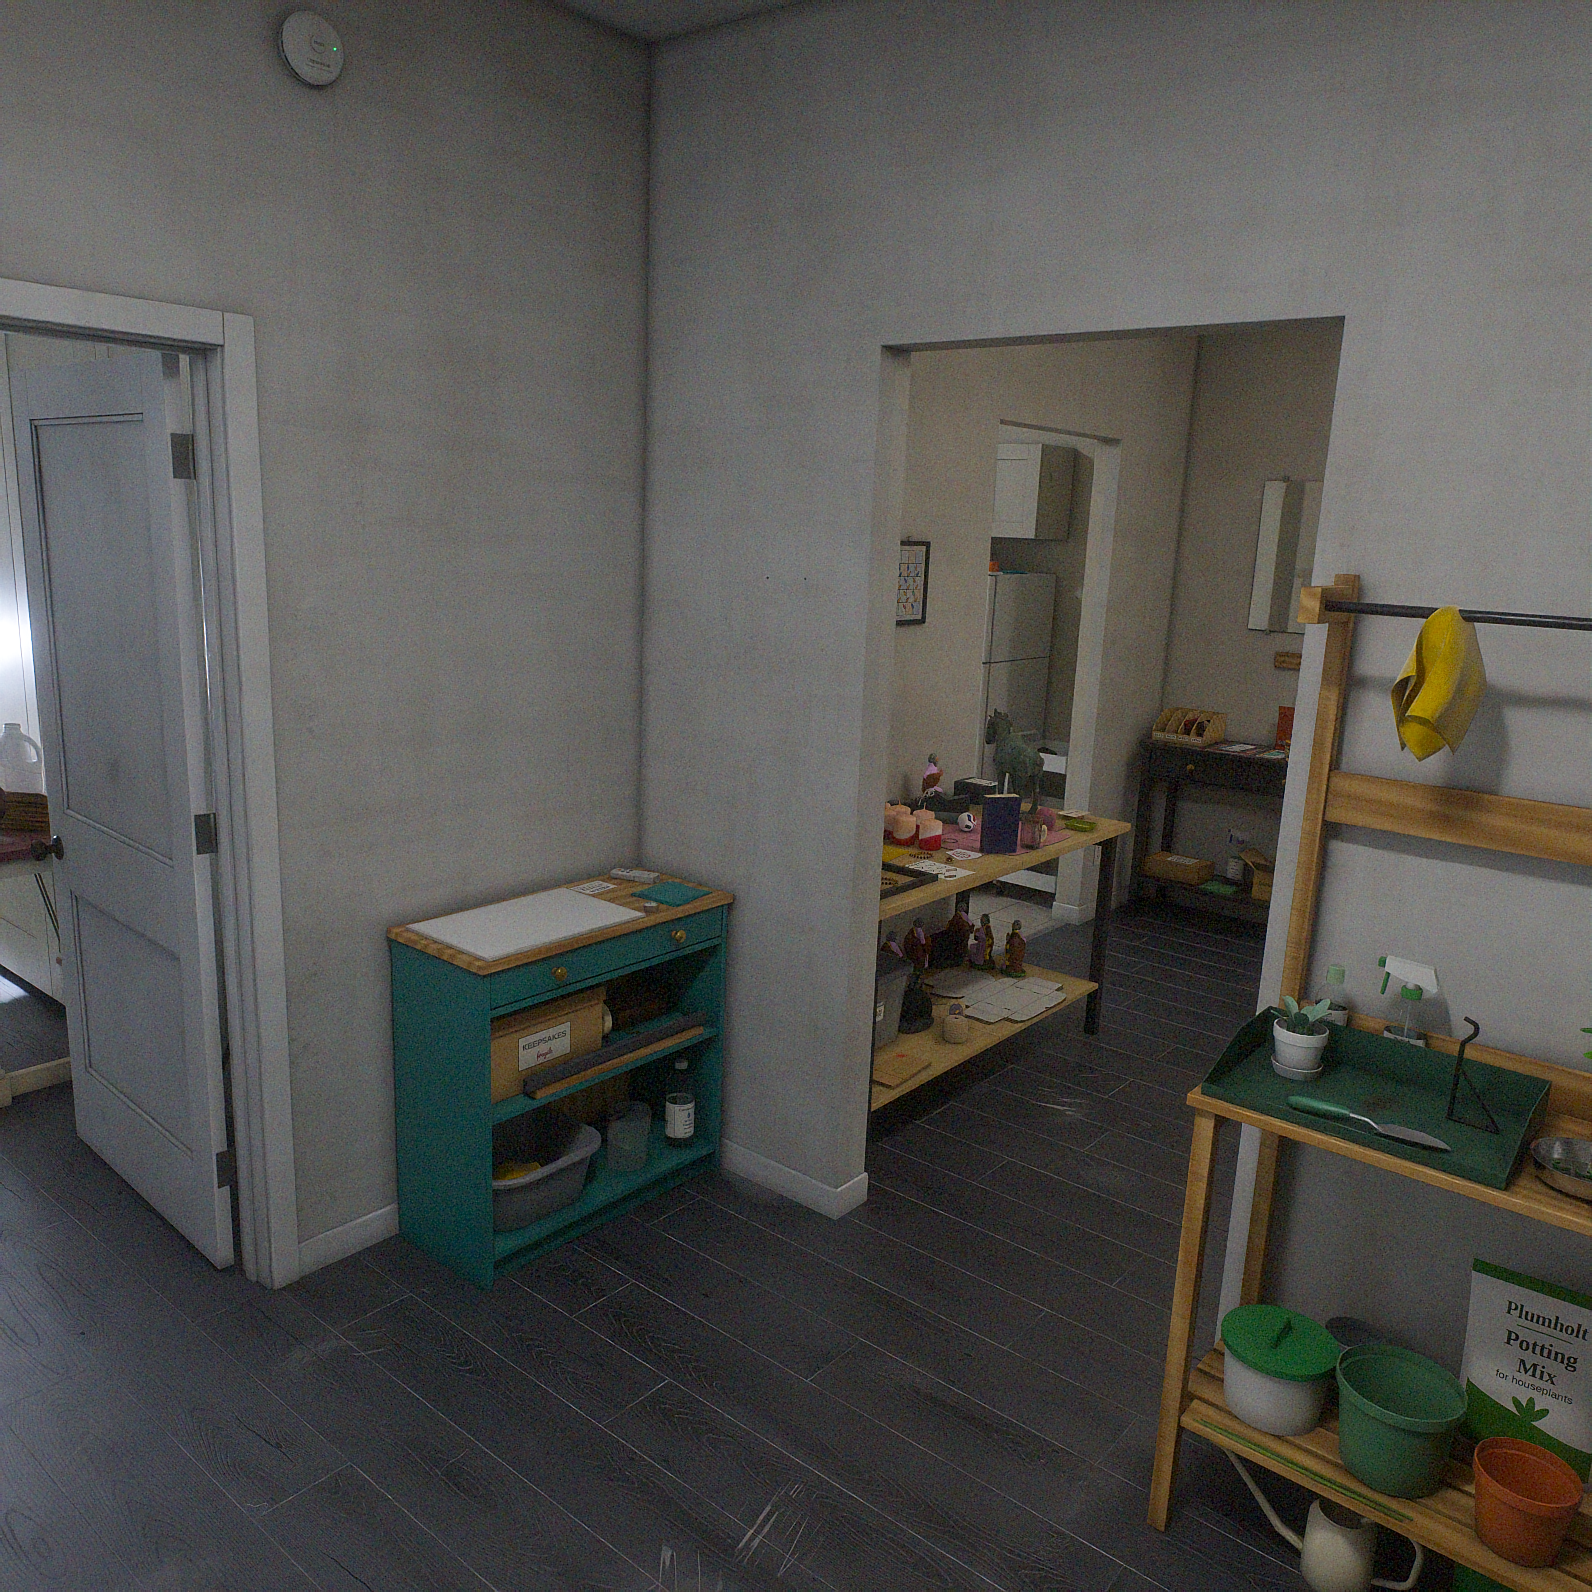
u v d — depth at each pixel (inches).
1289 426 221.19
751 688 127.59
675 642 133.46
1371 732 90.62
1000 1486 94.92
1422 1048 86.36
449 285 111.60
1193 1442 100.44
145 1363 104.38
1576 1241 86.83
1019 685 247.47
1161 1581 86.92
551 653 127.31
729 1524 90.26
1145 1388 106.49
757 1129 135.94
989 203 103.64
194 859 108.22
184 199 93.69
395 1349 107.41
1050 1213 133.14
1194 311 94.37
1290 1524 92.44
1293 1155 98.68
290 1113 112.71
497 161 113.17
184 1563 85.04
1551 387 80.78
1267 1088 85.45
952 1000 162.47
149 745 112.58
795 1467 95.96
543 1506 91.19
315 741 109.16
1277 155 89.18
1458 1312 92.46
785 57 114.29
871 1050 136.33
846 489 116.73
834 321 114.95
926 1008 160.05
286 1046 111.28
